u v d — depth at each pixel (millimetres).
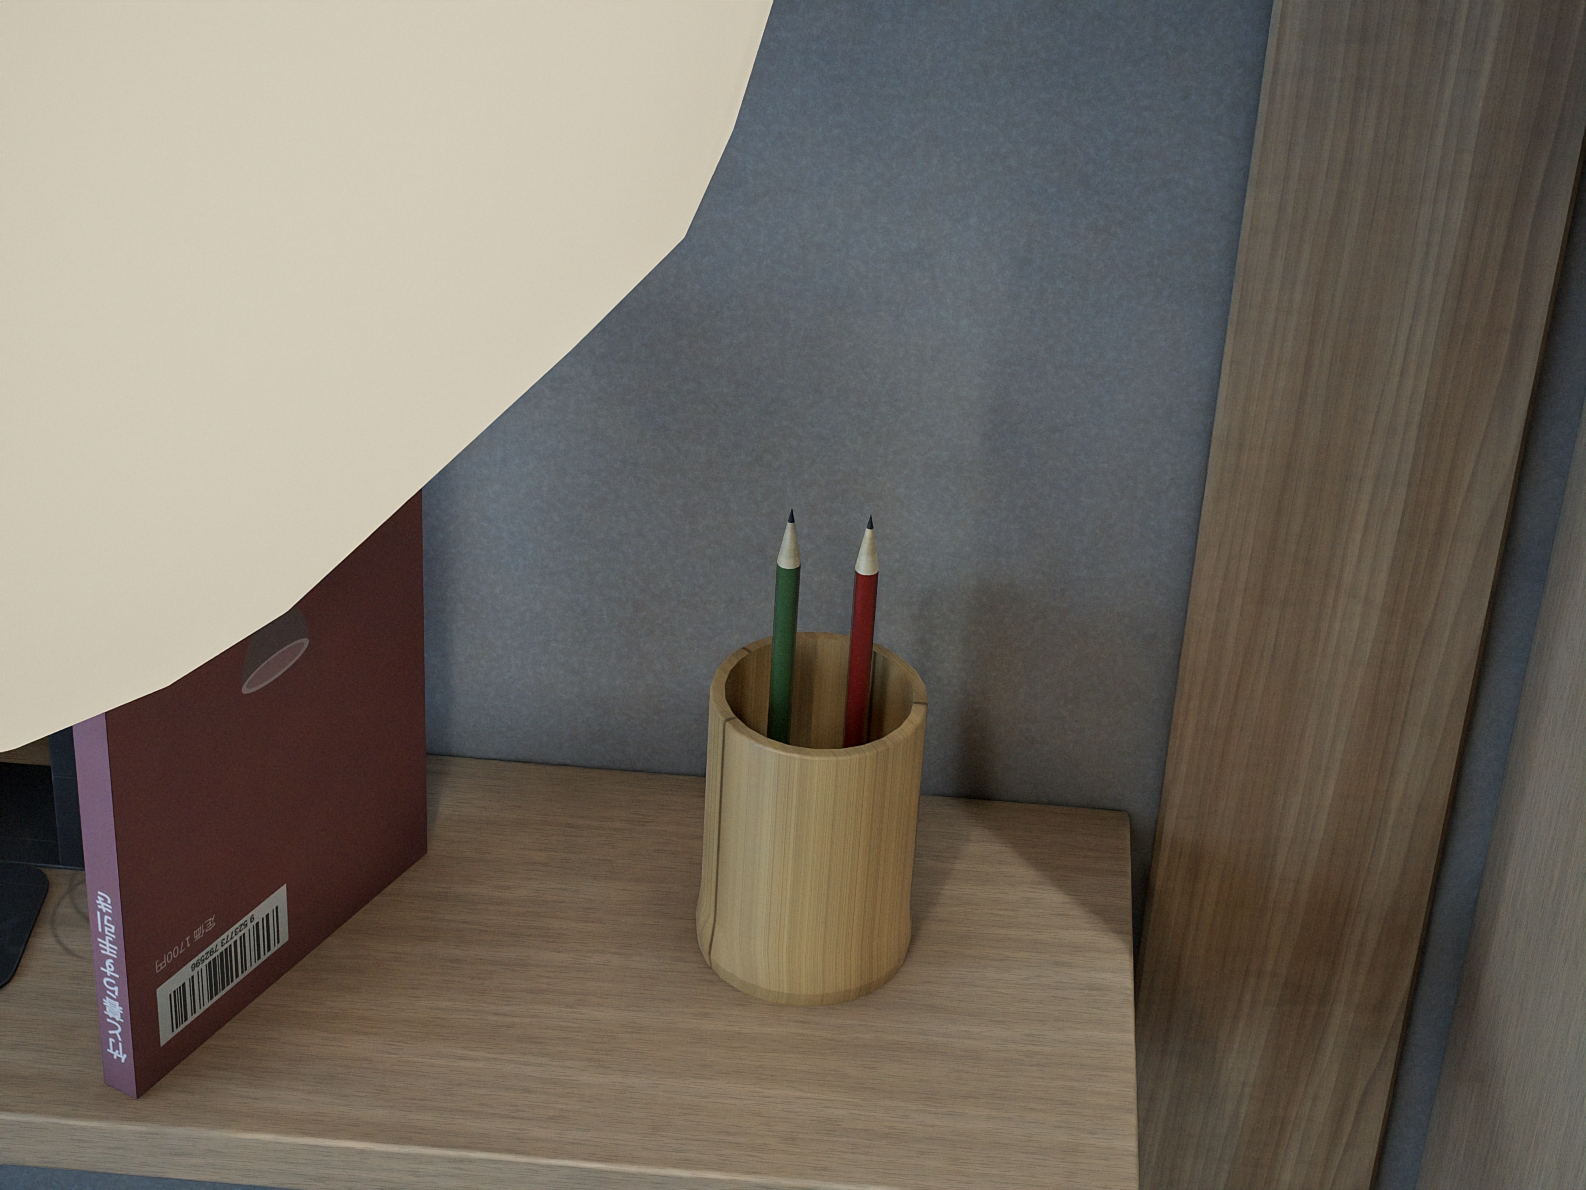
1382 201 1018
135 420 278
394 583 1045
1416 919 1174
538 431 1093
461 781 1157
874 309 1059
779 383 1077
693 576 1121
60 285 263
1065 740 1149
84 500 282
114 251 264
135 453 281
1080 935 1104
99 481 281
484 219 293
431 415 307
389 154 276
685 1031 1055
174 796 978
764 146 1030
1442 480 1073
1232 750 1138
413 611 1061
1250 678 1121
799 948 1054
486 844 1128
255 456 291
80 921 1084
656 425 1089
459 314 300
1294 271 1034
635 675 1146
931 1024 1063
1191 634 1113
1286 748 1136
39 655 310
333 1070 1031
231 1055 1035
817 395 1079
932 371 1071
